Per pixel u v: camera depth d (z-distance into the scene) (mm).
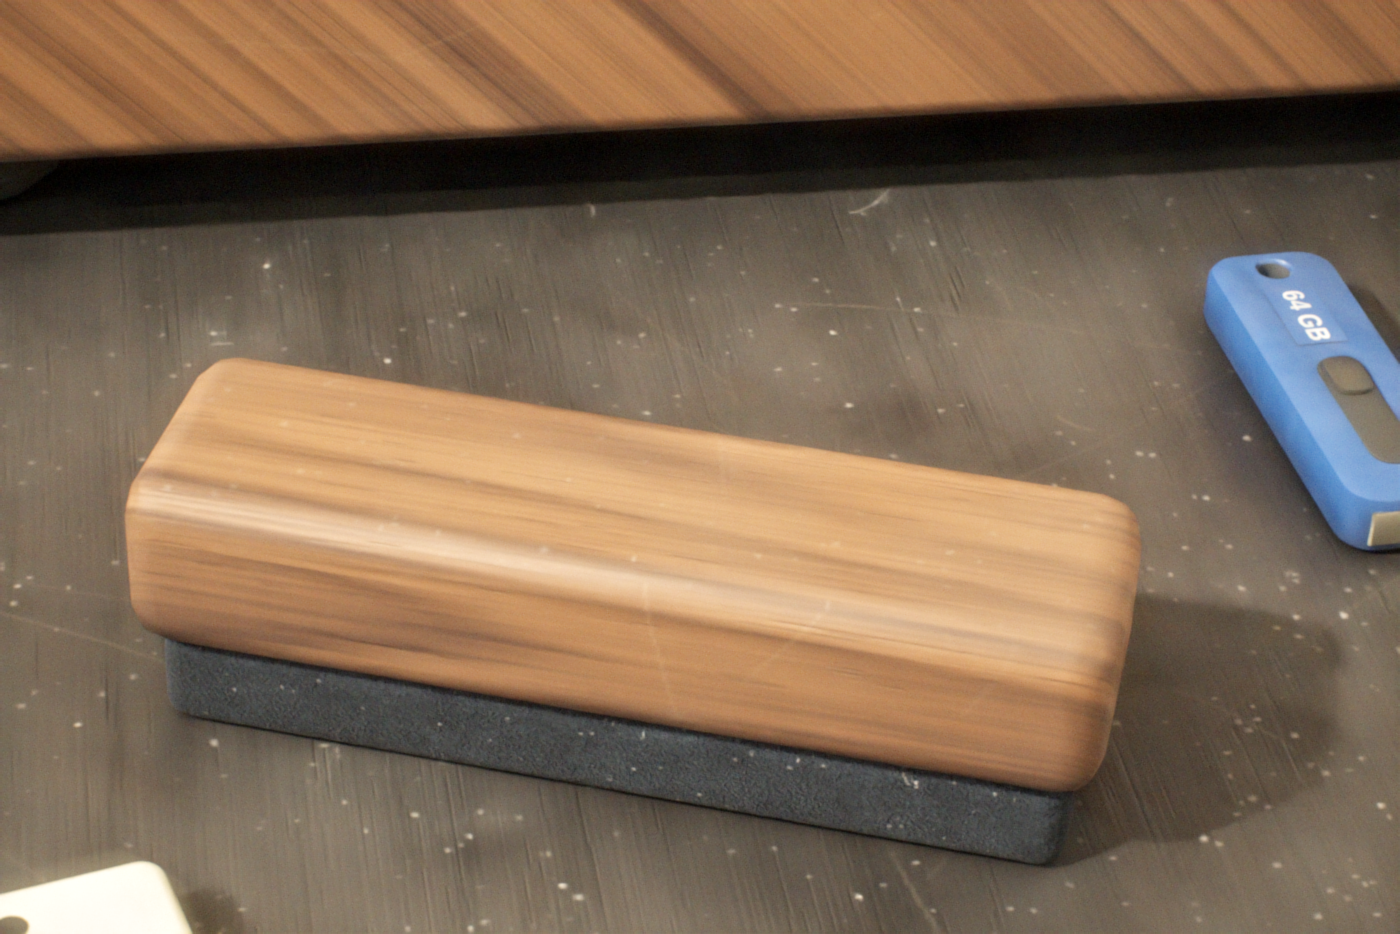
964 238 496
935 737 376
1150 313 482
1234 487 449
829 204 502
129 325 470
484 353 468
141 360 464
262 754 400
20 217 491
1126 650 393
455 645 384
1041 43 485
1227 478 451
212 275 481
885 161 512
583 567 376
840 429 456
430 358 466
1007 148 517
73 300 475
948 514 384
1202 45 489
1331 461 439
